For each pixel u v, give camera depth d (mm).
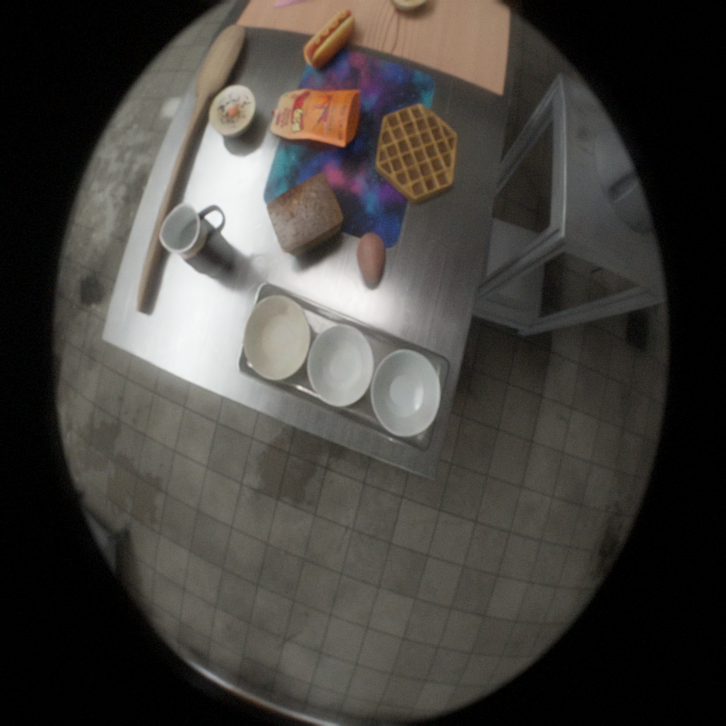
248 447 1340
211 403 1355
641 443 1327
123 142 1465
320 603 1286
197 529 1312
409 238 564
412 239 564
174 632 1267
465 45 595
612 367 1358
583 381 1355
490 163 575
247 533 1311
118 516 1313
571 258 1399
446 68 590
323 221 492
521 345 1369
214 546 1306
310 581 1295
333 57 593
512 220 1414
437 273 559
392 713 1234
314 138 548
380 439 537
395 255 562
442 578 1293
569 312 978
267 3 609
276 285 539
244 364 542
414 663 1260
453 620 1276
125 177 1446
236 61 598
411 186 551
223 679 1247
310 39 600
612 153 503
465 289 557
